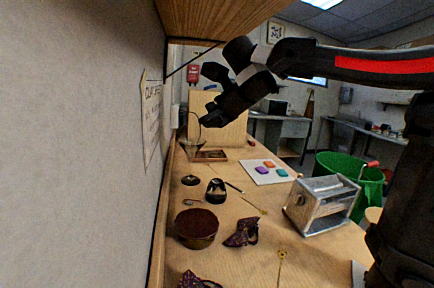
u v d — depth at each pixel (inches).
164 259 12.32
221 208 20.47
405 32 83.75
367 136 107.35
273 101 103.66
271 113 105.76
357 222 42.69
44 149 2.38
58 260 2.64
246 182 27.01
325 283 10.76
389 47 89.72
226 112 13.34
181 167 30.21
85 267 3.34
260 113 103.99
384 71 7.02
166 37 17.98
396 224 8.23
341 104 134.18
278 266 12.45
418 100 8.16
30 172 2.14
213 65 13.25
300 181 17.76
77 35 3.01
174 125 34.80
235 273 11.86
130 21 6.14
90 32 3.46
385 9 71.37
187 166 30.81
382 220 9.34
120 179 6.48
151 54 11.63
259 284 10.85
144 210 10.56
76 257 3.06
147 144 11.94
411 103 8.26
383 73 7.03
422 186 7.23
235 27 14.07
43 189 2.35
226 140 41.79
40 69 2.25
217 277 11.43
